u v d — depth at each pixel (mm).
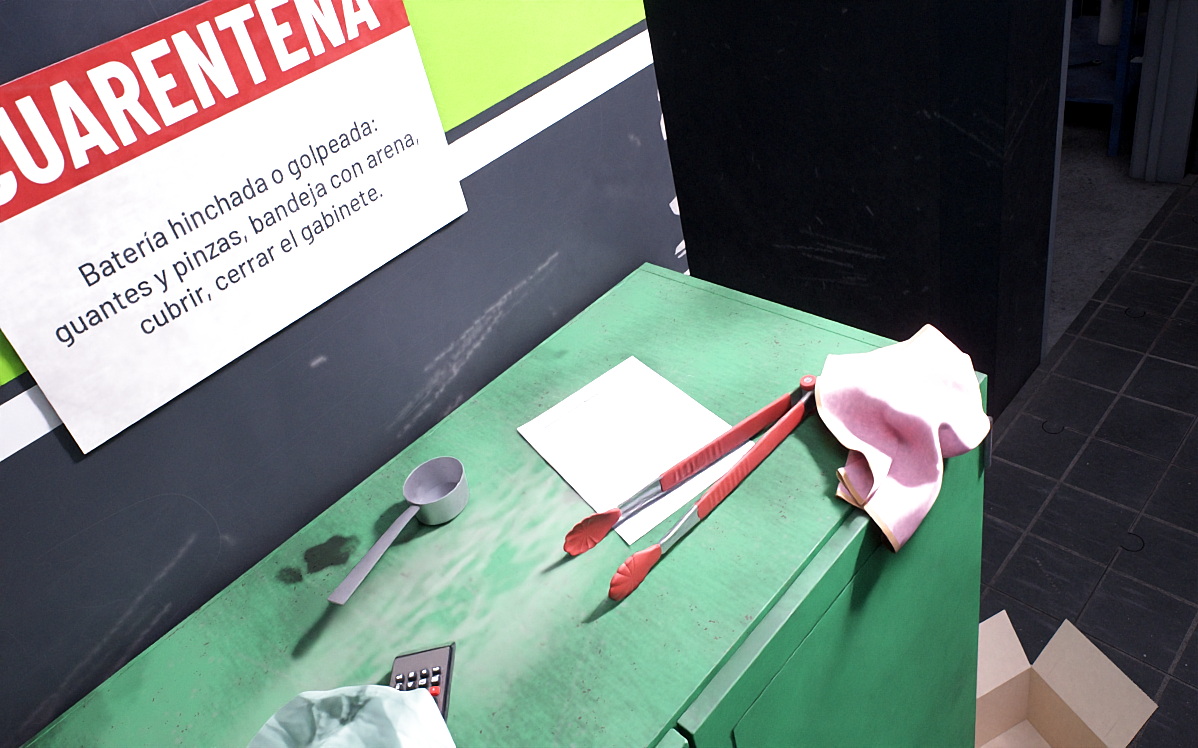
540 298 979
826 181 2103
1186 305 2247
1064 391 2116
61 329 650
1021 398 2134
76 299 652
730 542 686
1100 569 1715
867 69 1869
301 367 799
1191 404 1985
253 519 805
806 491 708
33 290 631
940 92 1771
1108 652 1580
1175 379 2057
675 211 1098
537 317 984
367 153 784
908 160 1904
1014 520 1857
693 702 588
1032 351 2149
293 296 770
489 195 894
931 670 865
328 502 856
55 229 631
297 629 729
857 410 736
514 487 802
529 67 888
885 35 1799
